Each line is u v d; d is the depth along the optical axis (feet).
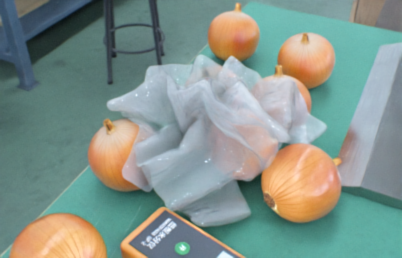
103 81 7.081
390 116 1.984
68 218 1.294
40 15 7.457
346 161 1.815
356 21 5.699
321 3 9.326
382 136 1.881
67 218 1.292
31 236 1.234
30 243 1.219
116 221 1.598
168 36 8.205
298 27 2.727
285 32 2.678
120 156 1.539
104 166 1.555
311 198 1.442
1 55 6.744
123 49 7.838
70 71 7.293
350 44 2.574
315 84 2.135
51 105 6.596
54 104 6.615
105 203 1.661
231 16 2.264
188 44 7.989
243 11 2.888
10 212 5.073
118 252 1.500
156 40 6.671
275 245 1.526
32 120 6.327
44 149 5.873
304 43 2.073
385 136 1.881
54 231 1.235
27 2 7.649
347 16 8.880
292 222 1.601
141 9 9.045
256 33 2.283
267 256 1.493
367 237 1.554
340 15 8.911
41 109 6.521
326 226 1.589
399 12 4.093
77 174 5.534
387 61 2.381
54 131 6.150
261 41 2.593
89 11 8.958
